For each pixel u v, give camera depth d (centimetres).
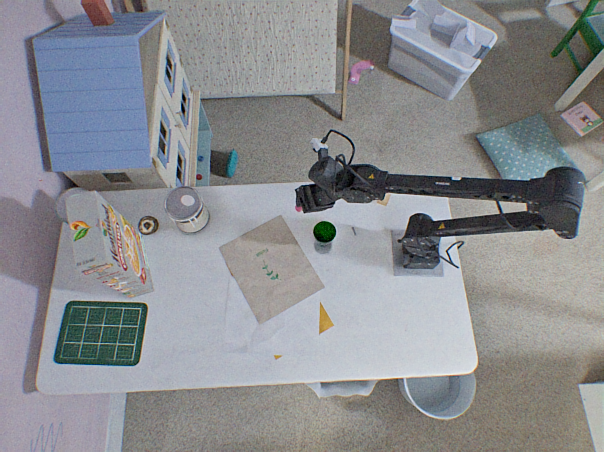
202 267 125.4
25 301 119.4
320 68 211.4
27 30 125.7
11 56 117.9
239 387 182.3
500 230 94.2
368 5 263.4
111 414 167.2
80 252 93.8
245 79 213.3
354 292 122.7
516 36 254.5
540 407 179.5
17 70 120.3
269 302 121.2
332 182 98.4
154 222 127.1
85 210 97.5
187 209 118.7
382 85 240.9
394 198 133.7
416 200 133.4
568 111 232.2
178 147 163.5
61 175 141.0
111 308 120.7
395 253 125.5
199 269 125.2
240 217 131.3
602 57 197.4
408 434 175.7
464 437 175.3
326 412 178.8
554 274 200.7
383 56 248.6
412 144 226.7
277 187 135.1
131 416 178.1
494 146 217.1
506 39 253.6
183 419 177.7
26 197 122.0
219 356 116.2
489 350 188.0
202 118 212.2
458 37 216.5
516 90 239.8
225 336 118.0
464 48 217.6
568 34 232.4
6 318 111.3
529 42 252.8
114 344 117.0
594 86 241.0
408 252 119.1
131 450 173.4
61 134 127.2
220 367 115.2
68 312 120.2
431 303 121.6
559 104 231.2
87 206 97.8
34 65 128.5
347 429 176.4
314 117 232.9
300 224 130.4
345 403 180.1
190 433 175.8
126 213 131.7
